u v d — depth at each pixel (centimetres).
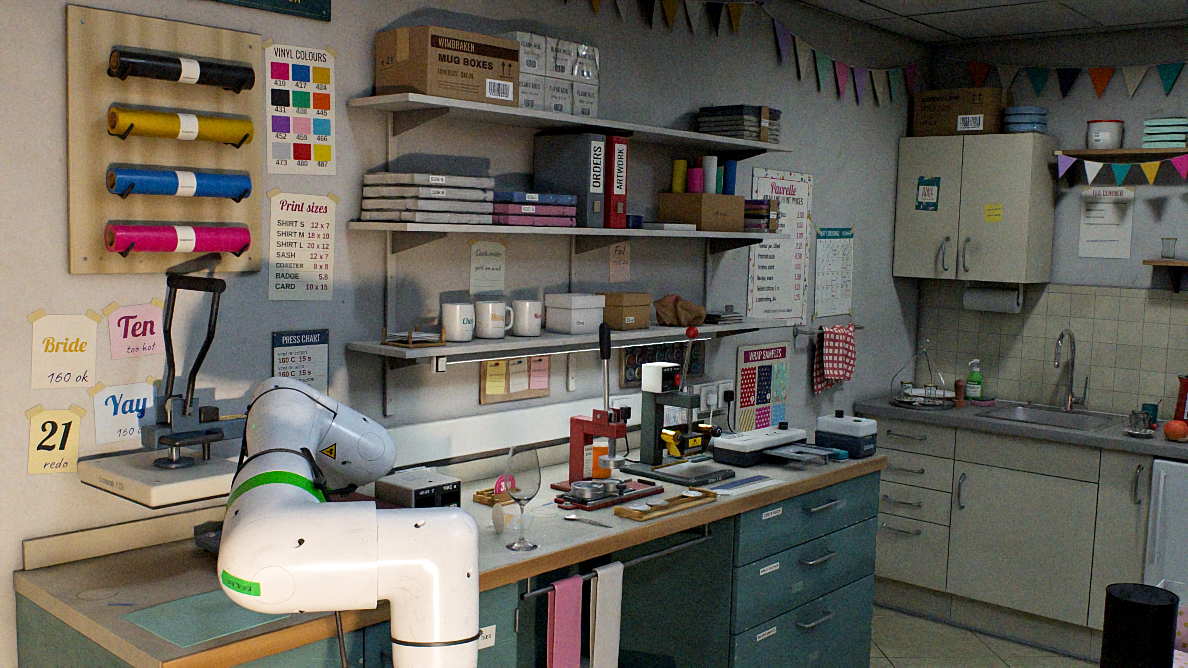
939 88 502.1
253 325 255.0
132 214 229.5
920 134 481.7
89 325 226.1
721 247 381.1
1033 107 452.1
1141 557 401.0
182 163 236.8
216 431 223.7
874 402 476.2
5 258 212.7
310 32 259.5
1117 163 451.9
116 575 217.9
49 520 223.3
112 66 220.2
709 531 308.2
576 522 268.4
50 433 221.9
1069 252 467.1
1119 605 158.1
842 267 457.0
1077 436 410.7
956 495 448.5
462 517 127.8
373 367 281.8
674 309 346.5
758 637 313.5
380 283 281.2
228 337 250.4
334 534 121.4
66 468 224.9
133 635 186.7
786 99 415.0
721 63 382.4
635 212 354.4
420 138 286.9
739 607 304.7
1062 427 423.1
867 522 357.9
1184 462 387.5
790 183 421.1
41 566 220.8
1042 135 452.7
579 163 302.5
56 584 211.2
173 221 236.5
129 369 233.5
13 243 213.6
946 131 473.2
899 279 496.9
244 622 194.5
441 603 124.0
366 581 121.6
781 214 418.2
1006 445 433.4
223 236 237.5
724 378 399.7
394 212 263.6
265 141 253.2
